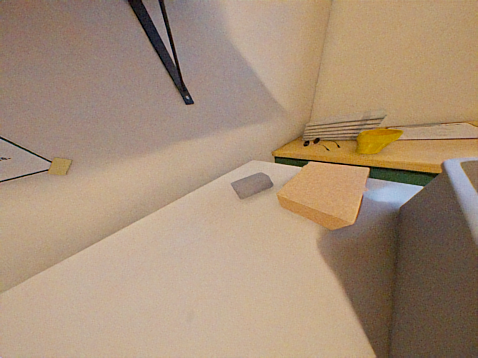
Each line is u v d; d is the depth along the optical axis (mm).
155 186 307
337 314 86
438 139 385
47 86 158
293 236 145
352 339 76
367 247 119
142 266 150
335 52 576
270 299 100
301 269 114
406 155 343
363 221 143
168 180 325
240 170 369
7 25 130
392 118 603
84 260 178
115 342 96
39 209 195
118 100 205
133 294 124
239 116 402
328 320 84
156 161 285
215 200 249
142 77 214
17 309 135
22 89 148
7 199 172
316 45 539
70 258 188
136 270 147
